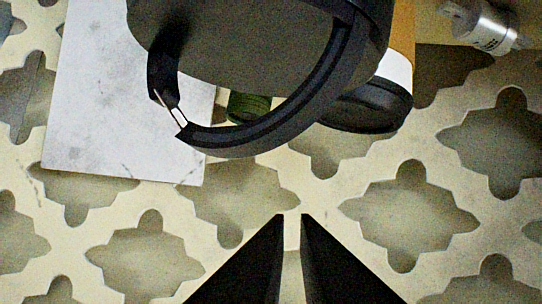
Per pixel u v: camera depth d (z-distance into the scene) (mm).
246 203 960
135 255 970
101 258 979
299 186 879
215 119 1007
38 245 1005
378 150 868
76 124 952
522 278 805
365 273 197
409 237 902
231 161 983
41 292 919
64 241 927
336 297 189
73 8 981
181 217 901
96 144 941
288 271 920
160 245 967
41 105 1074
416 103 953
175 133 920
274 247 208
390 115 598
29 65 1100
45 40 995
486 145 917
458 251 825
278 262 214
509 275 864
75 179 1024
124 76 948
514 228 818
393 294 190
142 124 931
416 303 823
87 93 956
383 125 623
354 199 931
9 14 1176
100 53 961
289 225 871
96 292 904
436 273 825
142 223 982
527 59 855
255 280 196
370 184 933
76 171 941
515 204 823
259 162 896
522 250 811
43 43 995
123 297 897
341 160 875
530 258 808
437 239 894
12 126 1073
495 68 860
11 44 1005
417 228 903
